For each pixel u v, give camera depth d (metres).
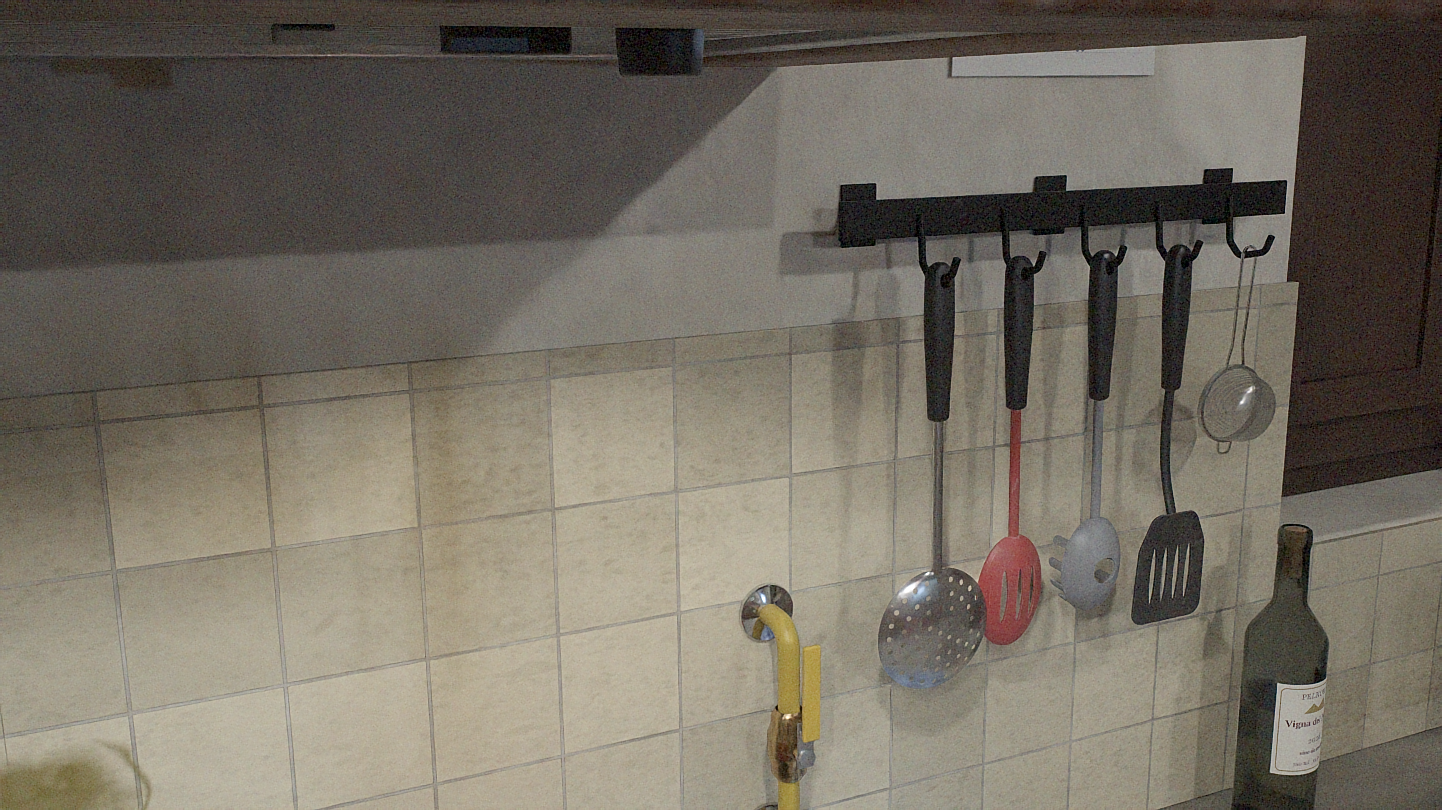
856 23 0.433
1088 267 1.190
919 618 1.076
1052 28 0.481
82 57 0.797
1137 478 1.250
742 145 1.026
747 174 1.032
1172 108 1.196
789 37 0.750
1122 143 1.180
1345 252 1.454
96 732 0.898
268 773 0.953
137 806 0.918
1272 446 1.317
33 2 0.307
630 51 0.478
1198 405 1.192
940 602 1.081
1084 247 1.118
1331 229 1.439
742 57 0.875
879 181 1.083
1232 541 1.319
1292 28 0.503
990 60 1.101
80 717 0.892
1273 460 1.322
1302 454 1.500
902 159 1.088
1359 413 1.501
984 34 0.634
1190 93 1.201
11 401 0.838
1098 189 1.123
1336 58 1.395
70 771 0.894
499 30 0.515
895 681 1.091
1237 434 1.180
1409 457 1.602
